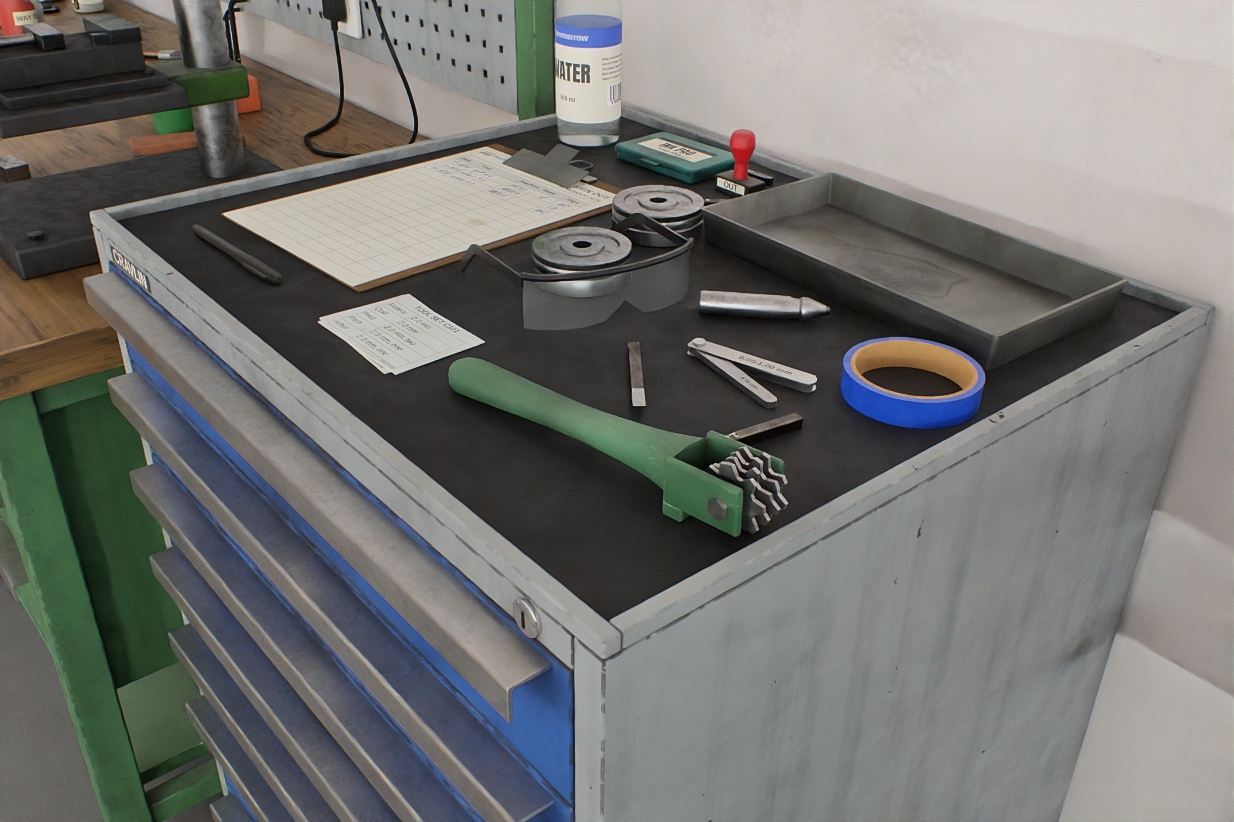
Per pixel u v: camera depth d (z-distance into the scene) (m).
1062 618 0.925
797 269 0.908
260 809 1.119
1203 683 1.003
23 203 1.348
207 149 1.419
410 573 0.645
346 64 1.869
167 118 1.676
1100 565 0.932
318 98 1.885
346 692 0.841
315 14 1.801
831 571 0.648
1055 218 0.972
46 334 1.132
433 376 0.775
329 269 0.917
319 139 1.693
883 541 0.673
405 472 0.657
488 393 0.723
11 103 1.203
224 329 0.821
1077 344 0.829
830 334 0.838
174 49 2.166
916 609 0.740
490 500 0.649
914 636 0.755
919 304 0.815
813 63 1.120
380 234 0.983
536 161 1.137
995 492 0.746
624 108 1.316
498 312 0.863
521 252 0.964
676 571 0.596
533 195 1.073
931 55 1.015
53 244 1.245
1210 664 0.992
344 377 0.772
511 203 1.054
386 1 1.621
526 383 0.722
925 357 0.788
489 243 0.973
